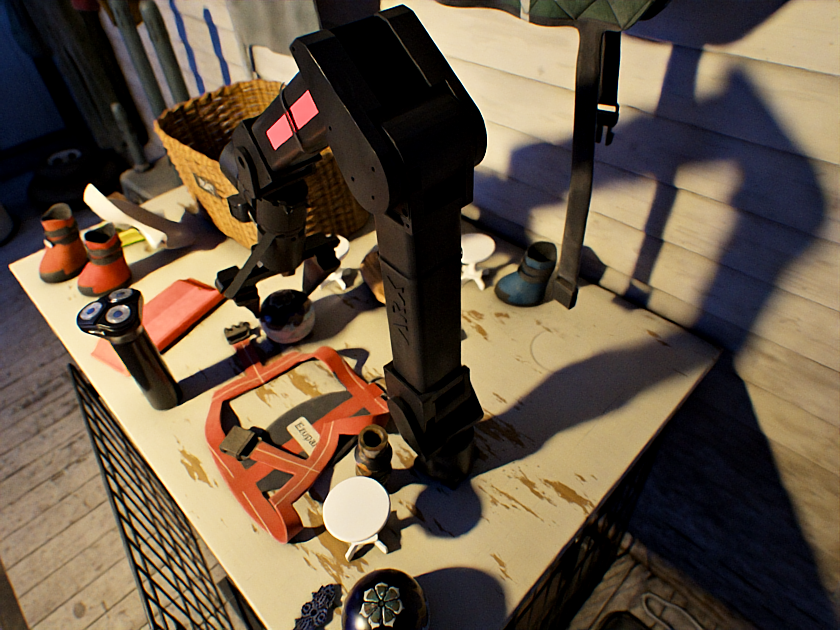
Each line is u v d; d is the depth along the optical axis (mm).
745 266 640
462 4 563
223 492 609
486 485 594
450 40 780
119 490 755
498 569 531
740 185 597
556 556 537
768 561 872
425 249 397
